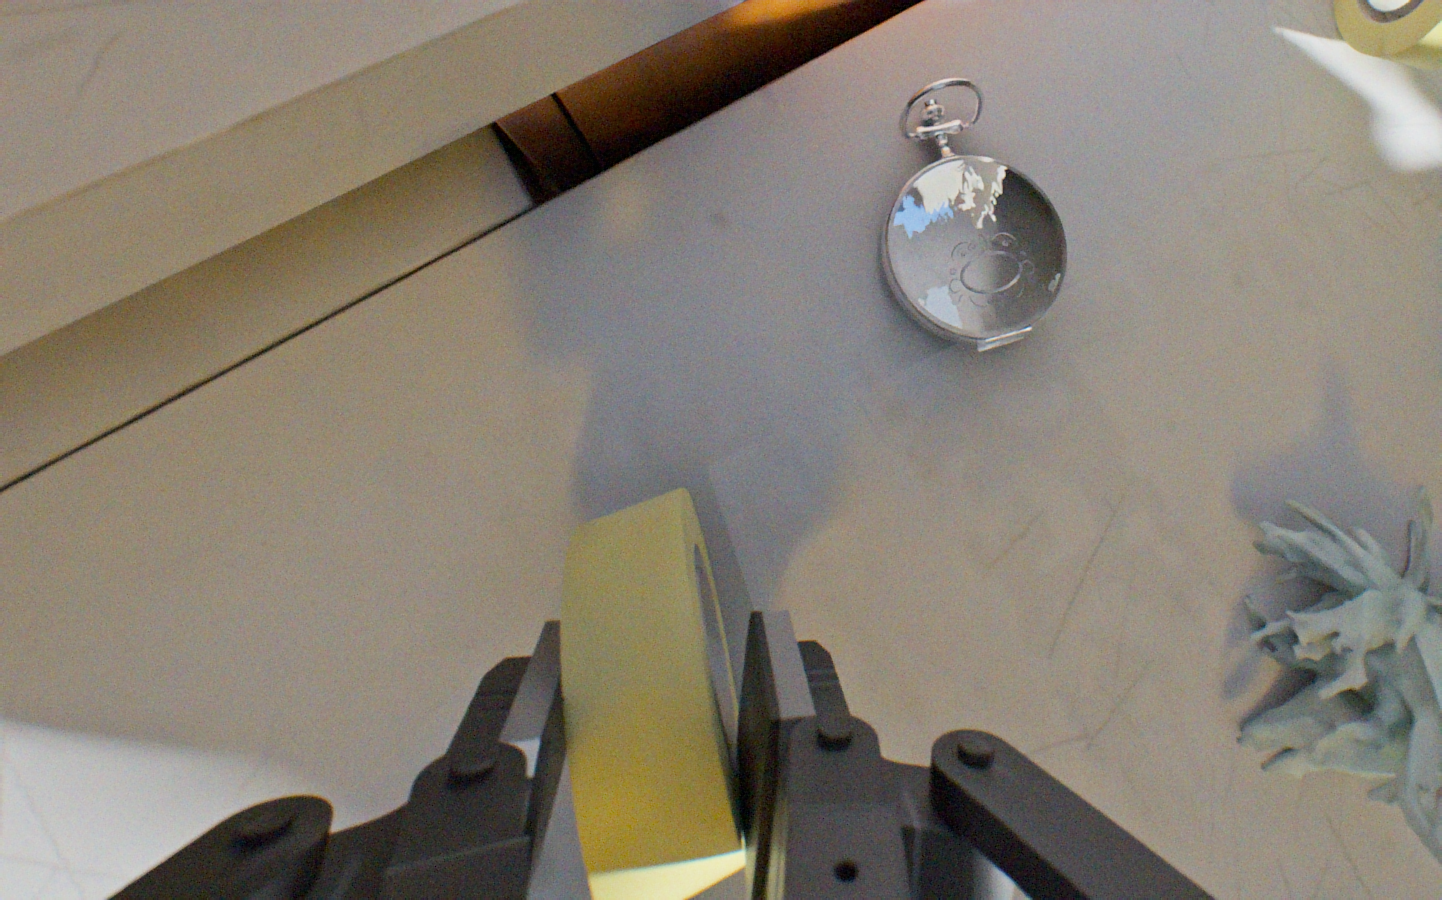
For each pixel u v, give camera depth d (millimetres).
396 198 177
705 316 182
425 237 176
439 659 150
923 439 182
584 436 168
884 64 216
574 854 144
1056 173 214
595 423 169
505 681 120
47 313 125
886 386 185
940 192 193
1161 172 221
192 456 153
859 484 176
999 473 183
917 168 207
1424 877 171
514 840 77
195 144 112
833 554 170
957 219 189
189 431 154
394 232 175
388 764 143
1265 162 230
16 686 137
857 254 195
